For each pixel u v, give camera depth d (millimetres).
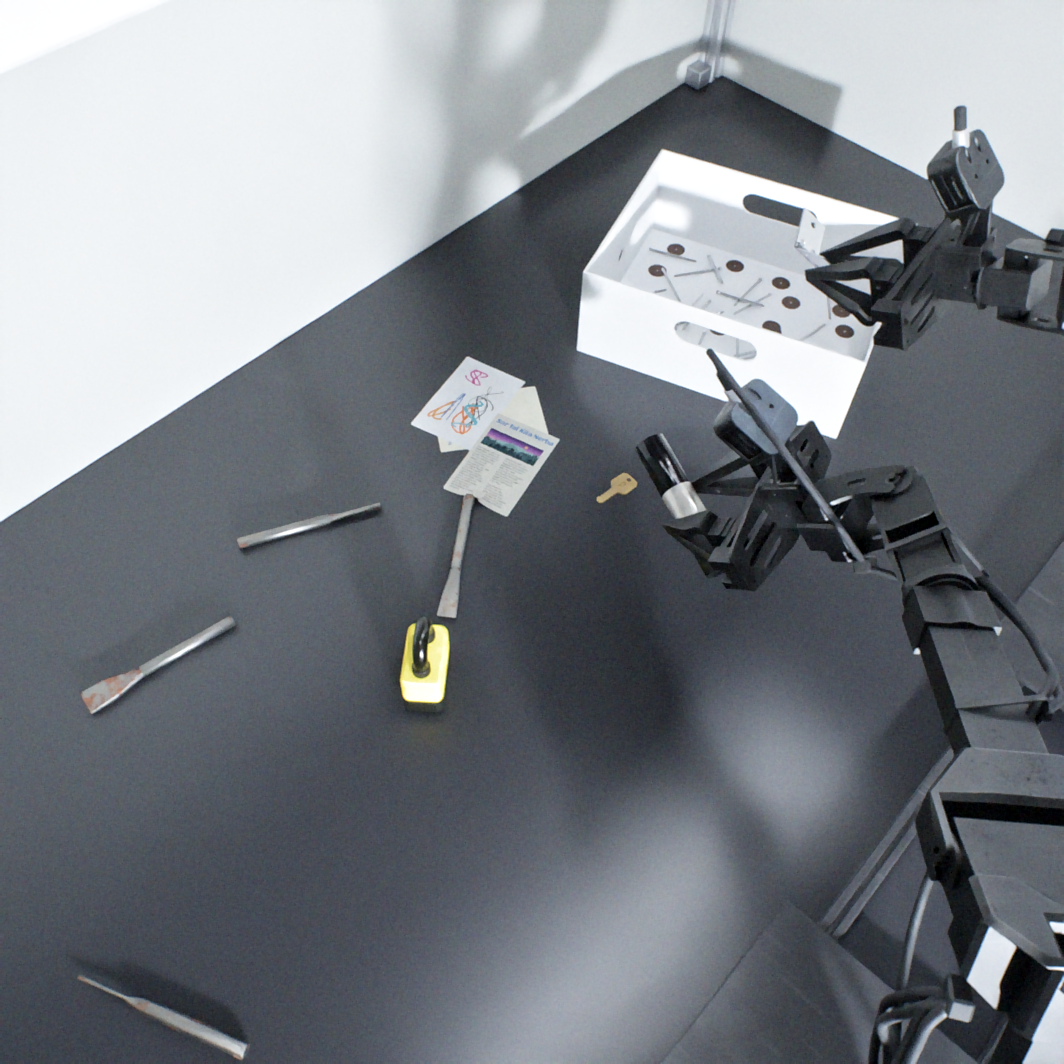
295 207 1121
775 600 1043
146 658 982
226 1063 787
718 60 1560
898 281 791
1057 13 1208
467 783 921
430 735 946
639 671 991
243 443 1137
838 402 1127
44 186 888
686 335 1252
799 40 1460
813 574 1062
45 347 984
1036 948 422
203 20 910
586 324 1197
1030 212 1377
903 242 830
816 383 1119
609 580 1050
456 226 1354
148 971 823
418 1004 815
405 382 1197
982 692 566
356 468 1122
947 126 1385
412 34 1103
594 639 1010
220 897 857
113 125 904
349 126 1112
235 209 1060
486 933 848
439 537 1073
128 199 958
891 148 1462
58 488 1093
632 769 934
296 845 884
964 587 632
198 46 921
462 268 1313
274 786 914
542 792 919
